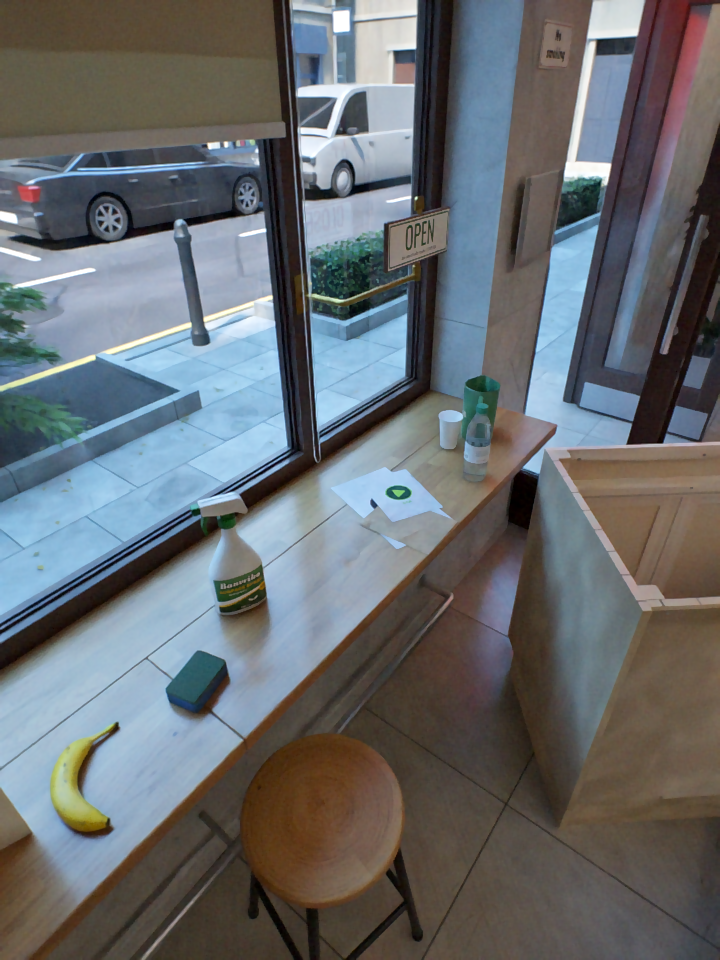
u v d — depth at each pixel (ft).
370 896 4.737
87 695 3.242
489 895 4.734
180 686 3.165
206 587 3.946
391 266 4.409
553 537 5.029
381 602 3.822
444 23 4.615
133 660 3.441
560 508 4.842
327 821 3.449
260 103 3.402
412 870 4.893
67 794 2.675
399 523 4.500
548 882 4.808
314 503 4.744
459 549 7.386
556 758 5.141
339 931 4.540
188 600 3.846
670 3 8.251
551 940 4.477
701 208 5.500
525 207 5.265
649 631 3.699
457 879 4.834
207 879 4.126
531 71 4.759
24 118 2.485
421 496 4.796
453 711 6.151
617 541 5.910
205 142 3.178
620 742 4.436
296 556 4.202
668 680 4.010
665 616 3.624
